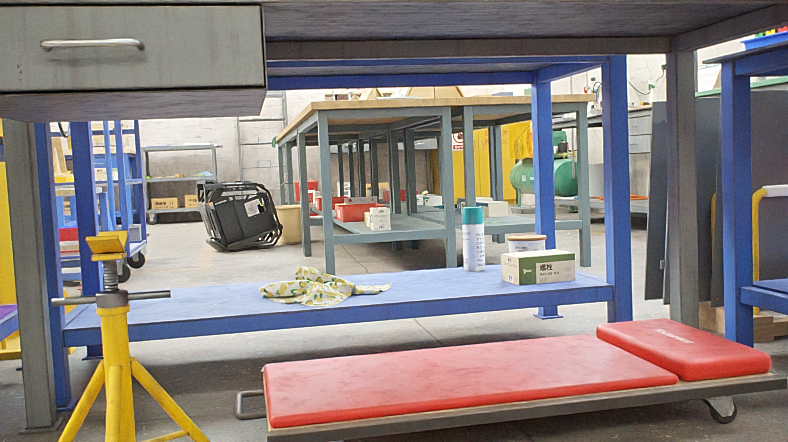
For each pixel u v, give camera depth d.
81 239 2.174
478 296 1.915
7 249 2.412
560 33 1.720
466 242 2.331
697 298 1.869
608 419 1.499
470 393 1.330
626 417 1.506
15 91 1.104
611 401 1.331
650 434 1.409
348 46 1.683
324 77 2.301
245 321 1.804
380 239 3.375
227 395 1.777
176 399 1.764
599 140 6.870
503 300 1.929
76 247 3.253
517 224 3.498
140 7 1.050
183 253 5.027
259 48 1.085
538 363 1.504
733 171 1.870
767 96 2.014
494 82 2.407
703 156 2.191
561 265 2.071
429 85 2.366
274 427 1.247
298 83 2.287
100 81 1.046
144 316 1.839
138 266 4.302
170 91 1.080
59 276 1.726
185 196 8.180
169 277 3.877
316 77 2.296
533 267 2.047
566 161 6.780
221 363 2.078
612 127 1.947
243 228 5.058
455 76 2.381
